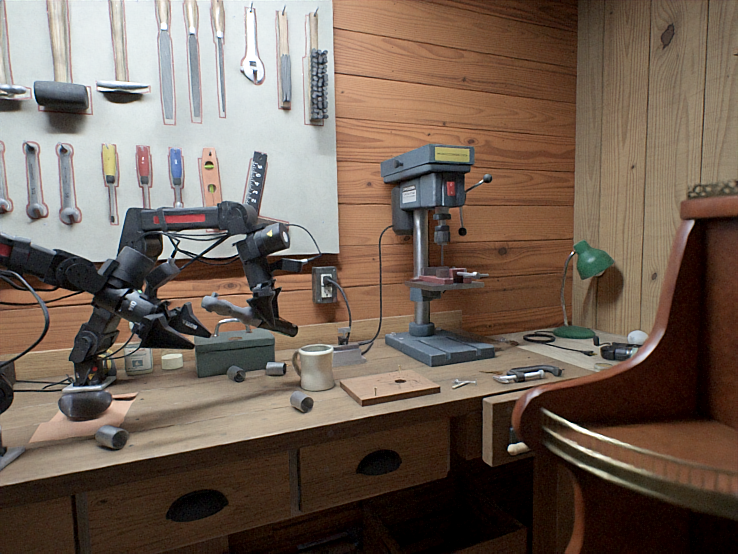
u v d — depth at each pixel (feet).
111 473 2.350
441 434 3.254
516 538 3.964
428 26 5.102
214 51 4.157
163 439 2.629
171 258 2.672
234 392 3.412
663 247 5.057
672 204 4.939
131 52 3.901
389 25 4.919
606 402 1.380
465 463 5.341
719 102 4.461
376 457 3.019
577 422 1.370
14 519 2.280
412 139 5.131
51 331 3.923
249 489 2.737
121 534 2.479
